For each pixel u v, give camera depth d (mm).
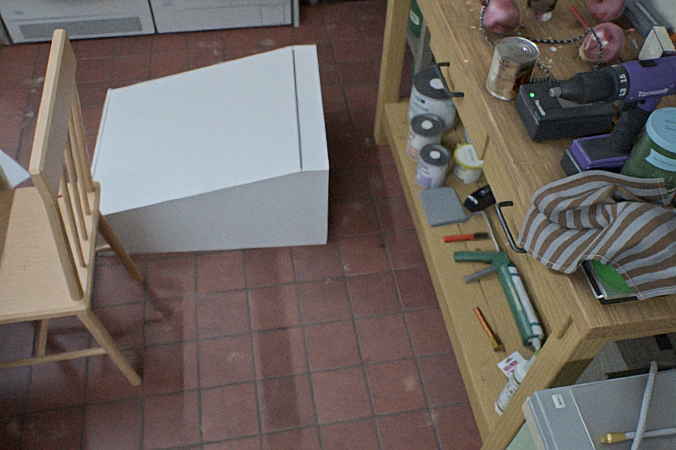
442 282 1786
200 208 1916
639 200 949
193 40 2797
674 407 918
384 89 2207
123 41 2776
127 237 1993
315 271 2045
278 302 1968
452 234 1895
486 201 1931
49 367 1805
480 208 1941
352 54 2775
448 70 1467
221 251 2085
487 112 1210
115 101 2232
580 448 879
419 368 1846
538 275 1113
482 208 1950
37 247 1516
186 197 1872
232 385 1791
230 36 2826
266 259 2068
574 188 1016
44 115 1153
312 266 2057
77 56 2698
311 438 1703
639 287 909
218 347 1864
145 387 1777
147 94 2215
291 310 1952
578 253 972
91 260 1504
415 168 2063
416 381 1818
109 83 2595
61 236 1235
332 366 1838
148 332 1887
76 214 1584
